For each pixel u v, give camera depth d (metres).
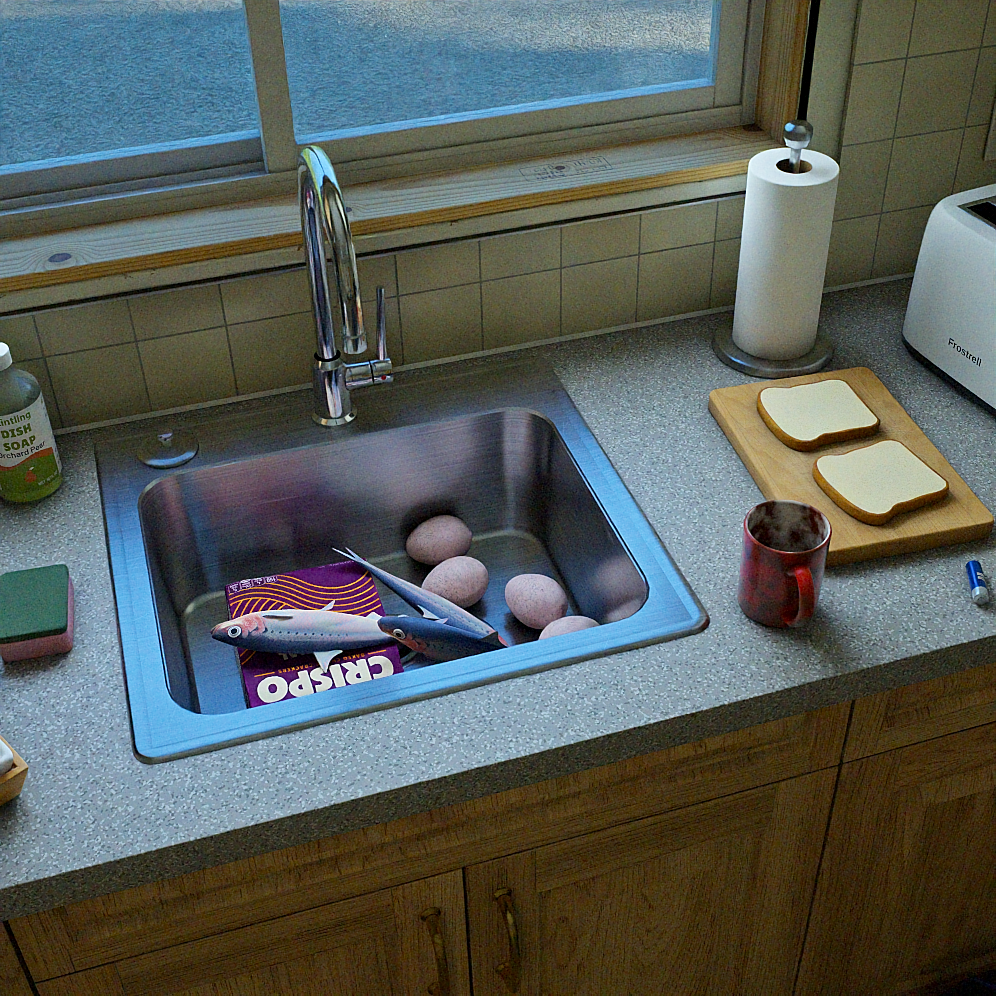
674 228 1.623
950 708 1.372
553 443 1.530
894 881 1.551
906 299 1.732
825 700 1.229
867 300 1.732
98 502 1.433
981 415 1.526
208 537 1.525
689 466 1.462
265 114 1.481
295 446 1.501
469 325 1.616
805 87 1.573
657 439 1.502
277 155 1.513
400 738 1.164
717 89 1.631
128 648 1.252
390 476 1.555
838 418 1.466
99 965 1.207
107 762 1.150
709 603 1.291
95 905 1.160
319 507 1.549
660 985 1.525
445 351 1.628
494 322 1.624
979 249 1.465
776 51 1.573
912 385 1.576
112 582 1.327
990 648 1.259
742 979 1.575
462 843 1.258
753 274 1.551
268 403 1.574
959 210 1.510
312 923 1.261
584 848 1.321
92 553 1.367
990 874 1.606
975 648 1.252
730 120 1.656
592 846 1.323
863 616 1.272
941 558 1.335
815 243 1.513
